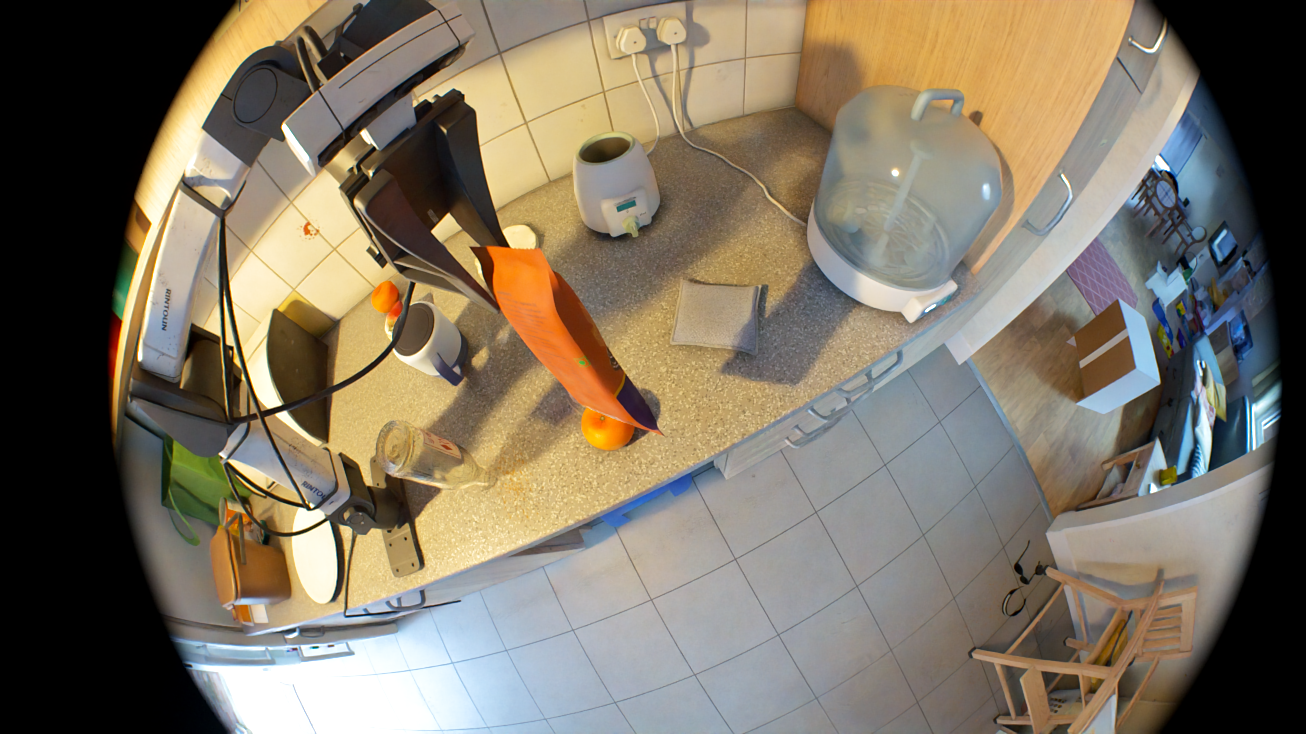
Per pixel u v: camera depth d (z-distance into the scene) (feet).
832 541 3.952
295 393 1.349
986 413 4.381
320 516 1.328
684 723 3.138
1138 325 3.009
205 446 0.307
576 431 1.532
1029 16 0.536
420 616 3.599
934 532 3.856
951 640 3.235
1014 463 4.054
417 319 1.365
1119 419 4.005
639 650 3.555
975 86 1.079
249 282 1.084
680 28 1.472
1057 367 4.550
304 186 1.055
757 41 1.803
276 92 0.184
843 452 4.350
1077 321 4.877
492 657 3.448
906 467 4.213
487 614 3.692
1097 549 2.514
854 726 2.928
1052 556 3.396
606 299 1.772
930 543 3.808
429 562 1.306
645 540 4.078
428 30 0.258
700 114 2.214
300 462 0.728
